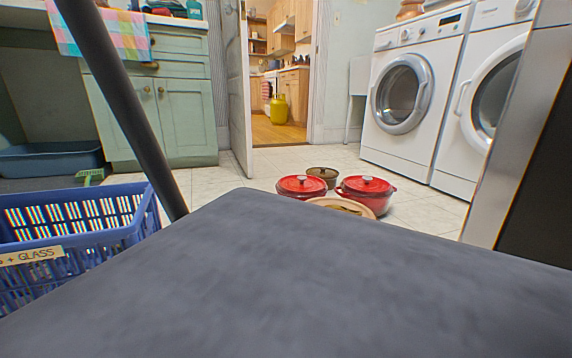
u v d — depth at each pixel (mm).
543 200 588
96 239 483
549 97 545
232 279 121
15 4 1089
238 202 200
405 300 107
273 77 4485
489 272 123
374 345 90
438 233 989
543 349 87
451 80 1260
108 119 1386
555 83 534
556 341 90
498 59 1019
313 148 2448
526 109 580
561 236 576
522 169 608
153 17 1283
